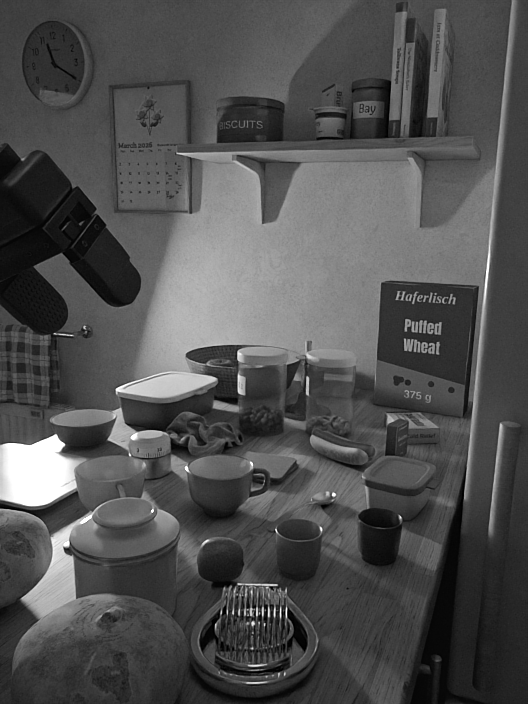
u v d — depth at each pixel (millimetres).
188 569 669
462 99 1283
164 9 1489
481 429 741
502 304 706
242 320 1566
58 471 881
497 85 1254
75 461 920
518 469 734
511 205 684
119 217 1645
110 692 407
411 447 1074
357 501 851
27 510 797
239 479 767
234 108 1288
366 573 671
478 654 734
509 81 663
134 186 1600
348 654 541
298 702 484
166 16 1490
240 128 1292
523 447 727
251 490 877
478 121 1279
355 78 1354
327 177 1418
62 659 417
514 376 716
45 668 413
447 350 1245
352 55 1348
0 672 508
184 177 1542
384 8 1306
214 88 1479
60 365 1814
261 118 1290
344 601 619
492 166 1285
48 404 1739
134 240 1641
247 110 1283
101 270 416
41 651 425
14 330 1739
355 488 894
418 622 588
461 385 1246
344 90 1368
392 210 1377
